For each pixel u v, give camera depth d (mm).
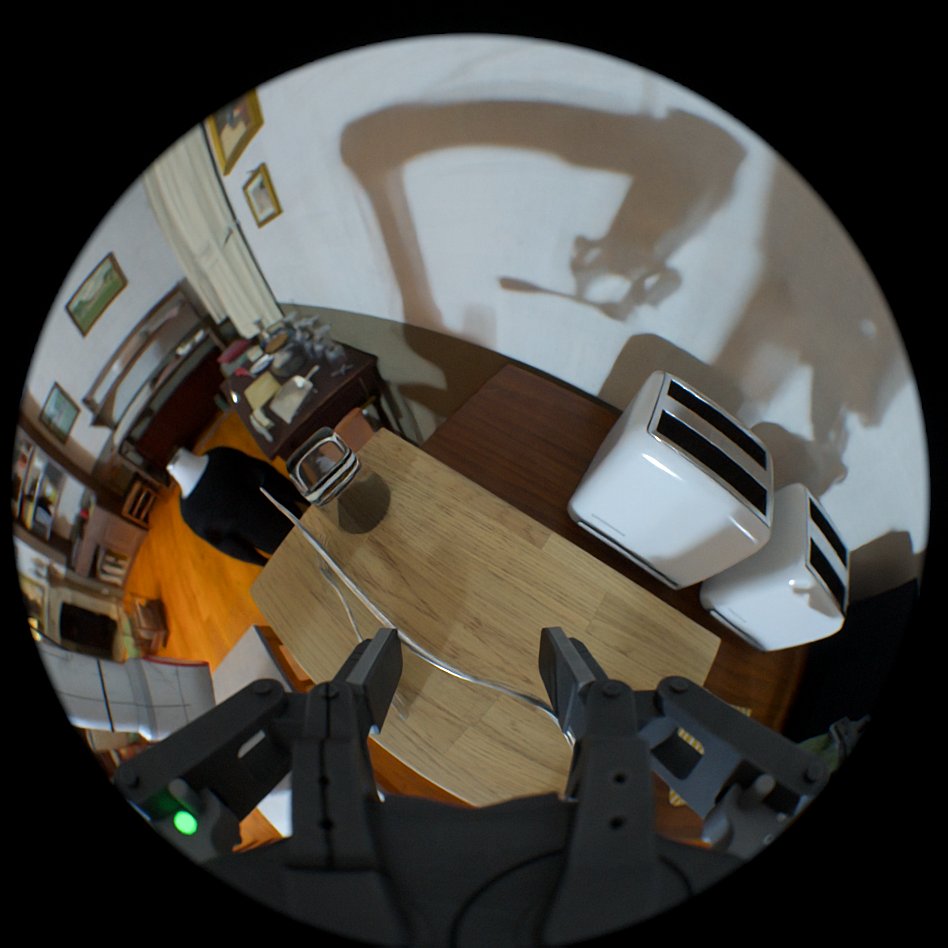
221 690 279
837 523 147
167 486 1602
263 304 807
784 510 154
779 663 178
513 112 80
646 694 50
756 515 135
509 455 370
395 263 405
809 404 134
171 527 1484
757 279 104
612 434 266
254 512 978
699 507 163
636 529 234
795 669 158
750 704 167
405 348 645
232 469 807
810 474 175
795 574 114
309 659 227
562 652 74
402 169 204
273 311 870
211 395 1804
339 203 297
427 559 271
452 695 211
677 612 221
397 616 247
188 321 1258
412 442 1194
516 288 333
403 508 297
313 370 718
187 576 1279
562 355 390
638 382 333
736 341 178
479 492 299
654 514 204
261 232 449
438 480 309
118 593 1078
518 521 281
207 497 718
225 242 448
